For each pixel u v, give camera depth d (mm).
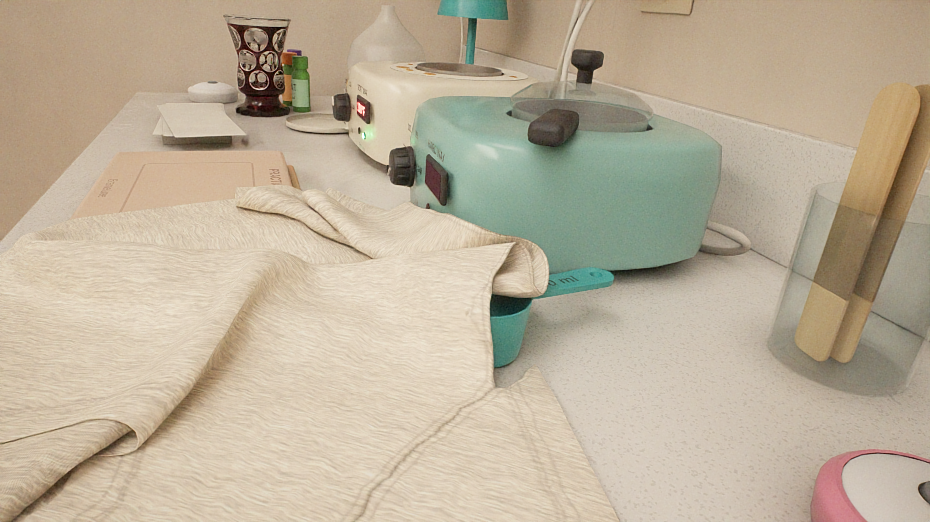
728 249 477
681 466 257
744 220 513
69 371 283
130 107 873
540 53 880
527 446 258
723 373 327
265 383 285
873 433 288
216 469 233
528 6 906
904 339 379
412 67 697
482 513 223
